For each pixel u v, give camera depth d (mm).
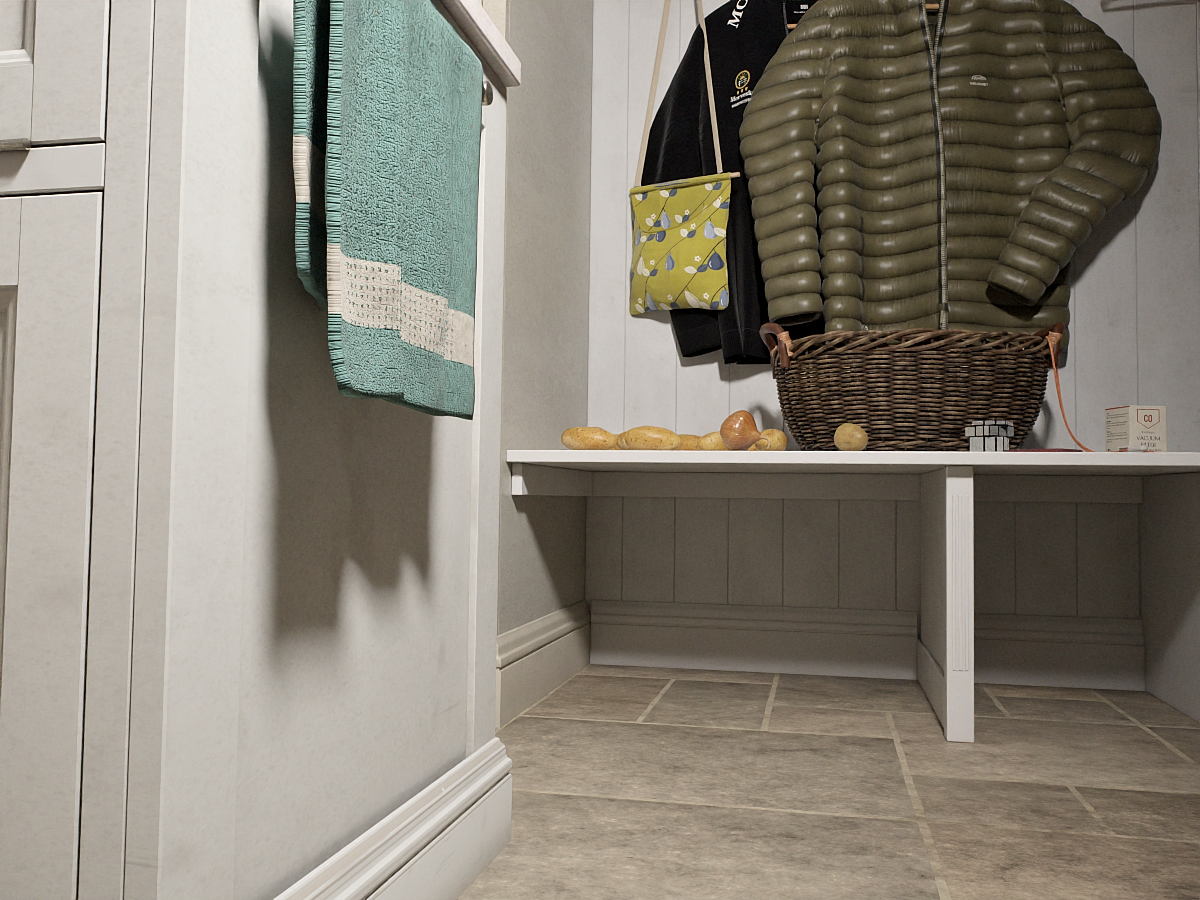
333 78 647
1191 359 2186
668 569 2402
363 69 704
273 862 707
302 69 658
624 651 2395
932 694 1949
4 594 606
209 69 617
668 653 2373
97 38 609
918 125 2201
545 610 2098
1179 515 1954
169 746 581
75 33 612
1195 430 2178
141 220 596
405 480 930
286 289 722
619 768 1487
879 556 2303
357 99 696
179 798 591
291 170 728
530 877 1058
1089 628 2192
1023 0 2209
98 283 602
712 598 2377
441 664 1020
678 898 1008
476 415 1108
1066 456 1631
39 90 616
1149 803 1348
